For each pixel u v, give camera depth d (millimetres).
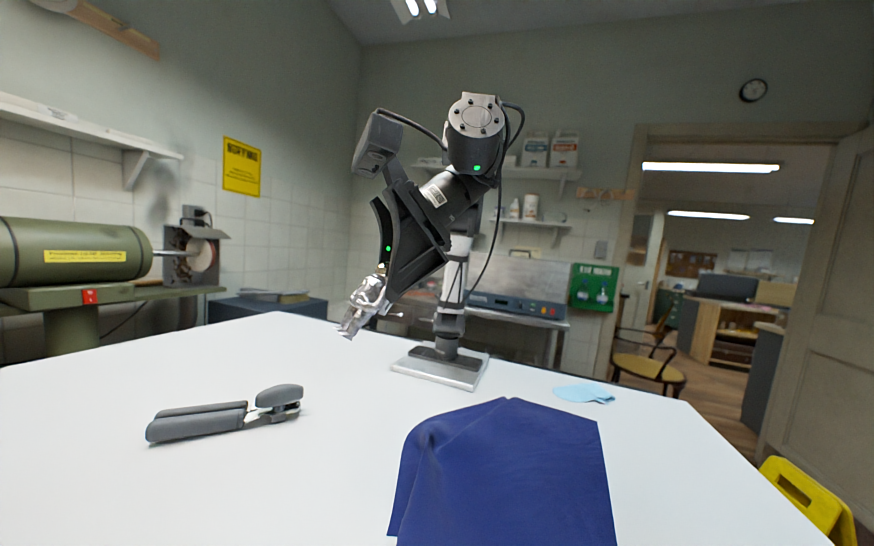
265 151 1622
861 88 1507
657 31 1737
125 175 1075
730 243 5815
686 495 395
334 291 2373
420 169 2079
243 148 1500
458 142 275
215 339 743
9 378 486
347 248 2463
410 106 2219
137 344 665
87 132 887
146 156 1052
